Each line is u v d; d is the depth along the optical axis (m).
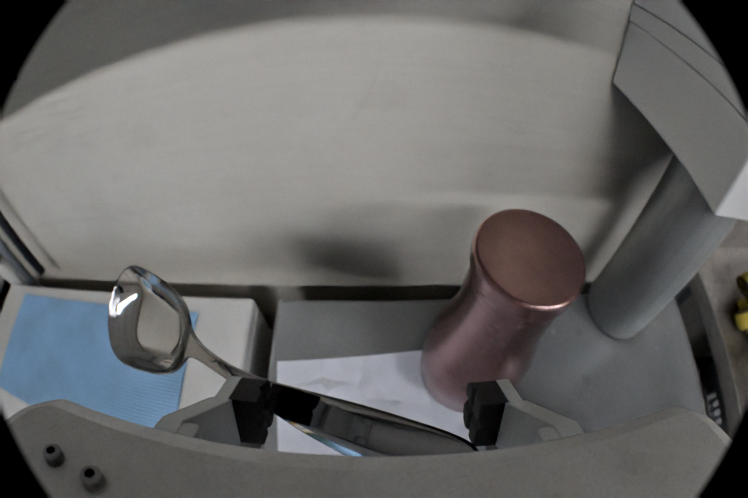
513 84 0.273
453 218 0.412
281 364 0.383
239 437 0.104
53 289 0.434
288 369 0.379
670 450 0.053
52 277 0.524
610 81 0.253
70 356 0.363
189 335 0.158
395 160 0.347
